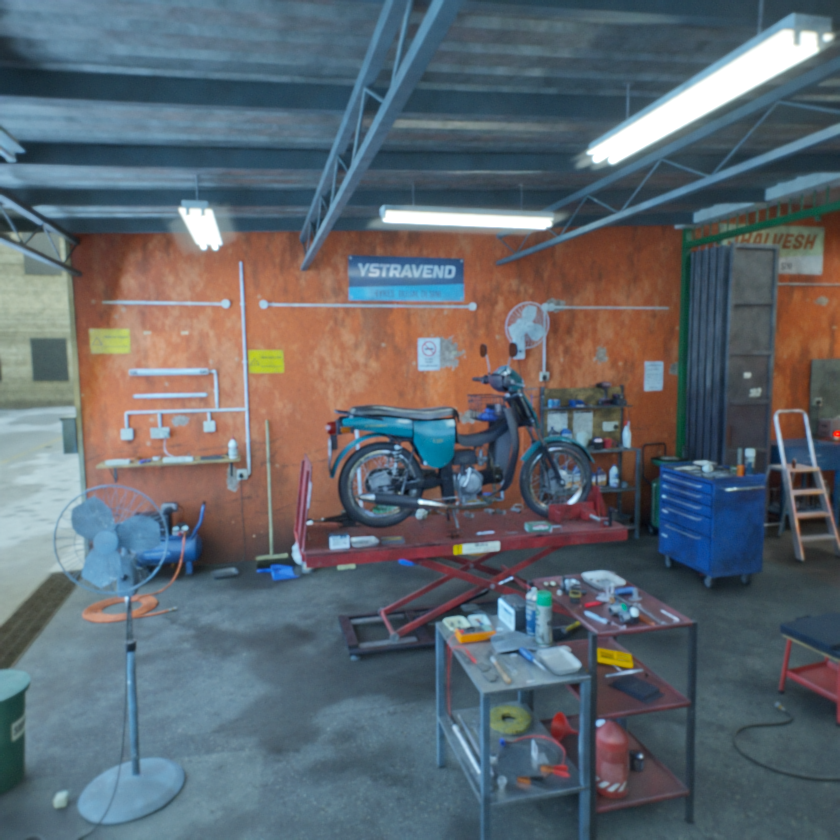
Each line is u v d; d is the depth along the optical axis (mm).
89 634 4401
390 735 3188
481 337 6282
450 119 3326
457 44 2535
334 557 3828
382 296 6000
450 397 6259
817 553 6004
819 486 5978
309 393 5916
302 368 5879
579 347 6554
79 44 2382
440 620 4543
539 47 2615
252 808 2698
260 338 5763
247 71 2623
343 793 2778
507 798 2381
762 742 3125
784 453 6595
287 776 2894
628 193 5201
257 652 4091
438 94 2915
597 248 6502
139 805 2685
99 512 2610
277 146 3571
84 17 2211
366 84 2437
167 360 5587
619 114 3143
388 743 3124
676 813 2650
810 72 2734
